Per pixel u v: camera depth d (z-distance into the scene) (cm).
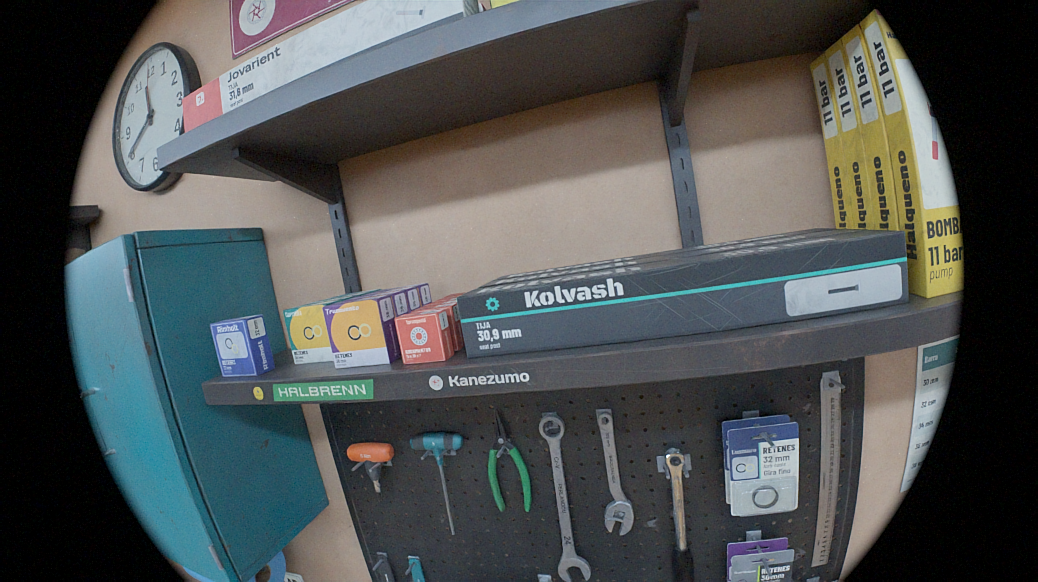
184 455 48.3
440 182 59.4
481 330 39.0
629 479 55.8
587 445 56.7
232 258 61.6
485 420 60.2
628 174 52.7
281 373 46.5
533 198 56.2
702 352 32.2
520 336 38.1
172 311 50.4
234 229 62.7
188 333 52.4
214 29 67.0
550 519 59.7
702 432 52.5
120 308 46.4
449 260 60.6
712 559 54.2
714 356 32.0
